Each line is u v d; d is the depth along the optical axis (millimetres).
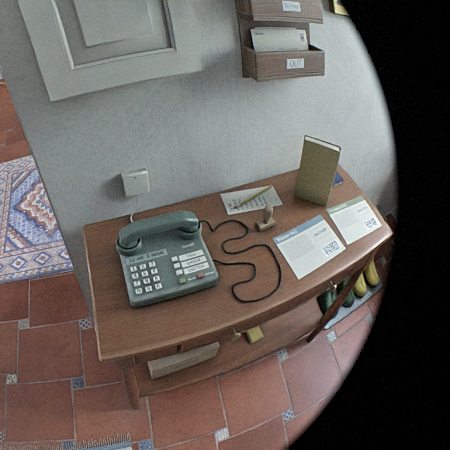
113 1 486
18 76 678
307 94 675
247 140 781
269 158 818
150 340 599
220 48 626
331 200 670
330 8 478
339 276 565
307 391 765
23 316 1612
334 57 582
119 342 618
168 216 717
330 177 612
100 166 829
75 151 800
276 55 550
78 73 573
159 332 606
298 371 869
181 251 703
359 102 659
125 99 717
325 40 555
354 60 566
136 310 667
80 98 715
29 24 512
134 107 729
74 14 504
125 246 738
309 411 680
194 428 900
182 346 634
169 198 901
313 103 691
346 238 557
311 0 435
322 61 534
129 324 645
